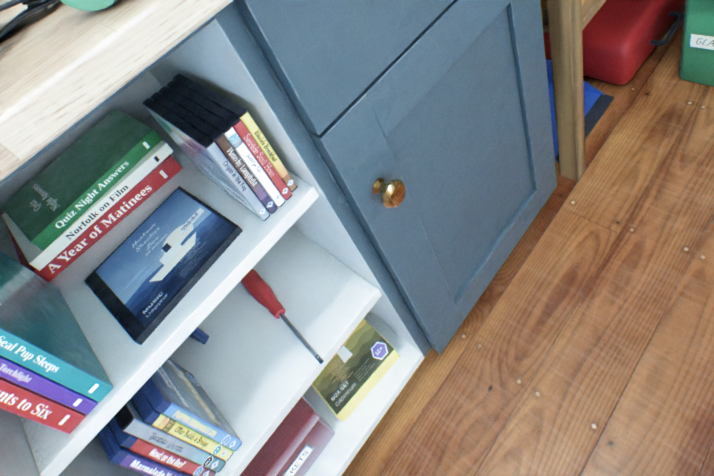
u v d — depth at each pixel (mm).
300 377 654
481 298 978
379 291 710
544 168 921
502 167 812
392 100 543
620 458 742
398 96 549
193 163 610
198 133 469
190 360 726
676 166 1034
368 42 489
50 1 369
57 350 418
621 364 824
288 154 526
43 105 291
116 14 327
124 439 494
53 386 411
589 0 875
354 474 841
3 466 392
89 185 579
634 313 870
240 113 469
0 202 659
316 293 734
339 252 716
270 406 641
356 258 663
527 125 813
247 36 414
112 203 596
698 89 1147
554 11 810
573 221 1025
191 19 338
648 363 813
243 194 501
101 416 444
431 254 716
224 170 476
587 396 809
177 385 593
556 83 920
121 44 311
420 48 550
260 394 656
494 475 778
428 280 734
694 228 936
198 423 554
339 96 483
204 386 690
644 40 1178
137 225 597
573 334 879
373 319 918
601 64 1202
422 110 603
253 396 657
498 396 851
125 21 314
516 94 766
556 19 818
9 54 342
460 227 772
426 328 780
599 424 779
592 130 1166
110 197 592
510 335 913
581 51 873
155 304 491
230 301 774
